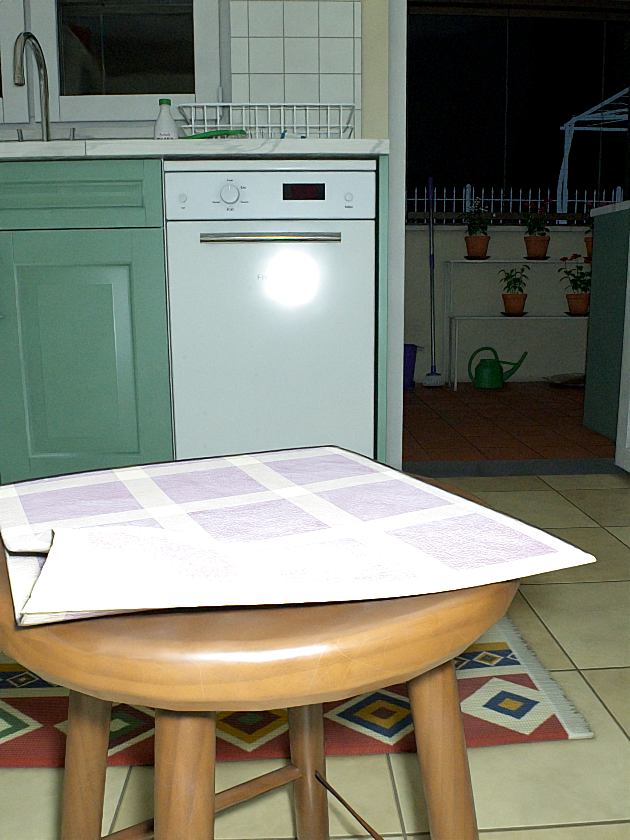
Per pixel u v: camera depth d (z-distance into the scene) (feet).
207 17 6.637
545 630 4.069
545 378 14.142
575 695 3.405
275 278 5.017
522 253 14.104
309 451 1.867
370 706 3.305
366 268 5.029
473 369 14.502
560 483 7.099
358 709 3.280
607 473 7.444
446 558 1.121
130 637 0.926
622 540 5.489
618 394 8.867
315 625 0.957
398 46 6.672
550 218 14.276
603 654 3.785
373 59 6.594
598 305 9.403
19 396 5.150
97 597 0.857
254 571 0.964
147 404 5.199
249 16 6.449
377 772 2.879
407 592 0.998
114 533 0.941
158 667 0.902
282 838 2.523
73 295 5.036
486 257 13.483
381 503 1.420
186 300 5.020
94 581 0.870
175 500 1.462
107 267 5.032
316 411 5.206
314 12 6.465
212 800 1.100
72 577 0.867
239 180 4.870
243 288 5.021
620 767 2.870
